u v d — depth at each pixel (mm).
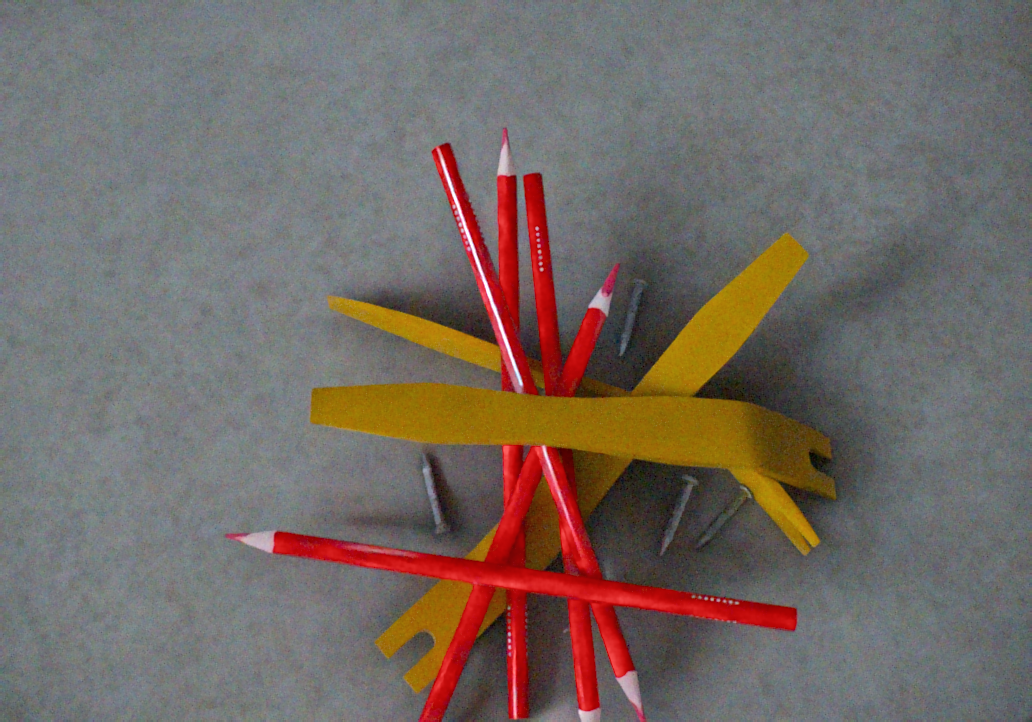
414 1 501
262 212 471
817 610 435
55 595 426
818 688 427
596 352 460
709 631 431
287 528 436
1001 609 437
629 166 483
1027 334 469
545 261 440
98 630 423
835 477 449
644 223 476
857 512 446
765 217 479
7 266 461
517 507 417
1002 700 428
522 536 424
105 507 435
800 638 431
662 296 467
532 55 496
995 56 504
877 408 458
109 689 417
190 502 437
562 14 502
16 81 484
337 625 427
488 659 425
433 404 404
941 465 452
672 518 439
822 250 476
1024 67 503
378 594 430
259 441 445
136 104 483
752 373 460
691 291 468
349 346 457
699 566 438
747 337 426
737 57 499
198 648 422
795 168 485
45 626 423
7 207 468
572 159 483
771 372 460
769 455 423
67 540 432
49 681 417
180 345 454
